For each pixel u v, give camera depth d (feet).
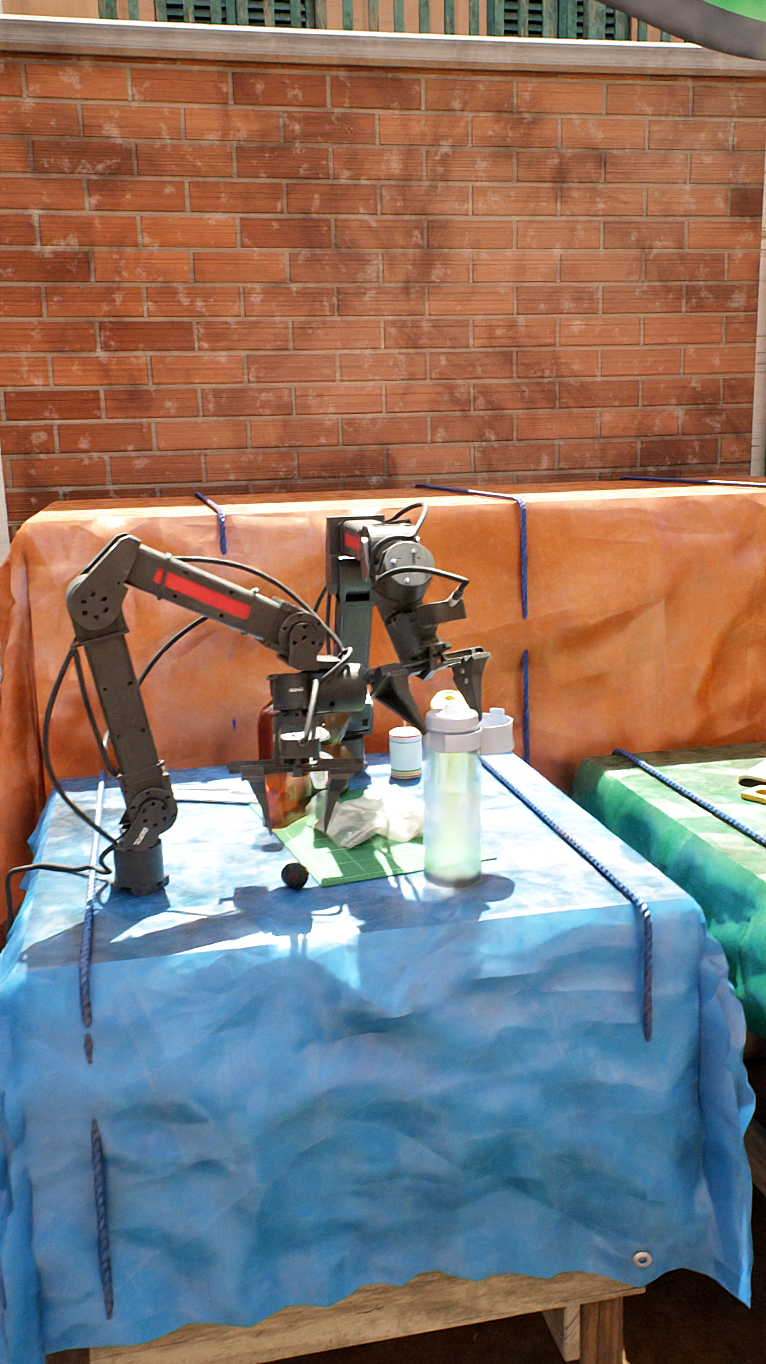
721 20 4.911
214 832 5.389
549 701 7.201
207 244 9.028
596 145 9.486
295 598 4.893
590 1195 4.489
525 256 9.546
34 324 8.890
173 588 4.484
